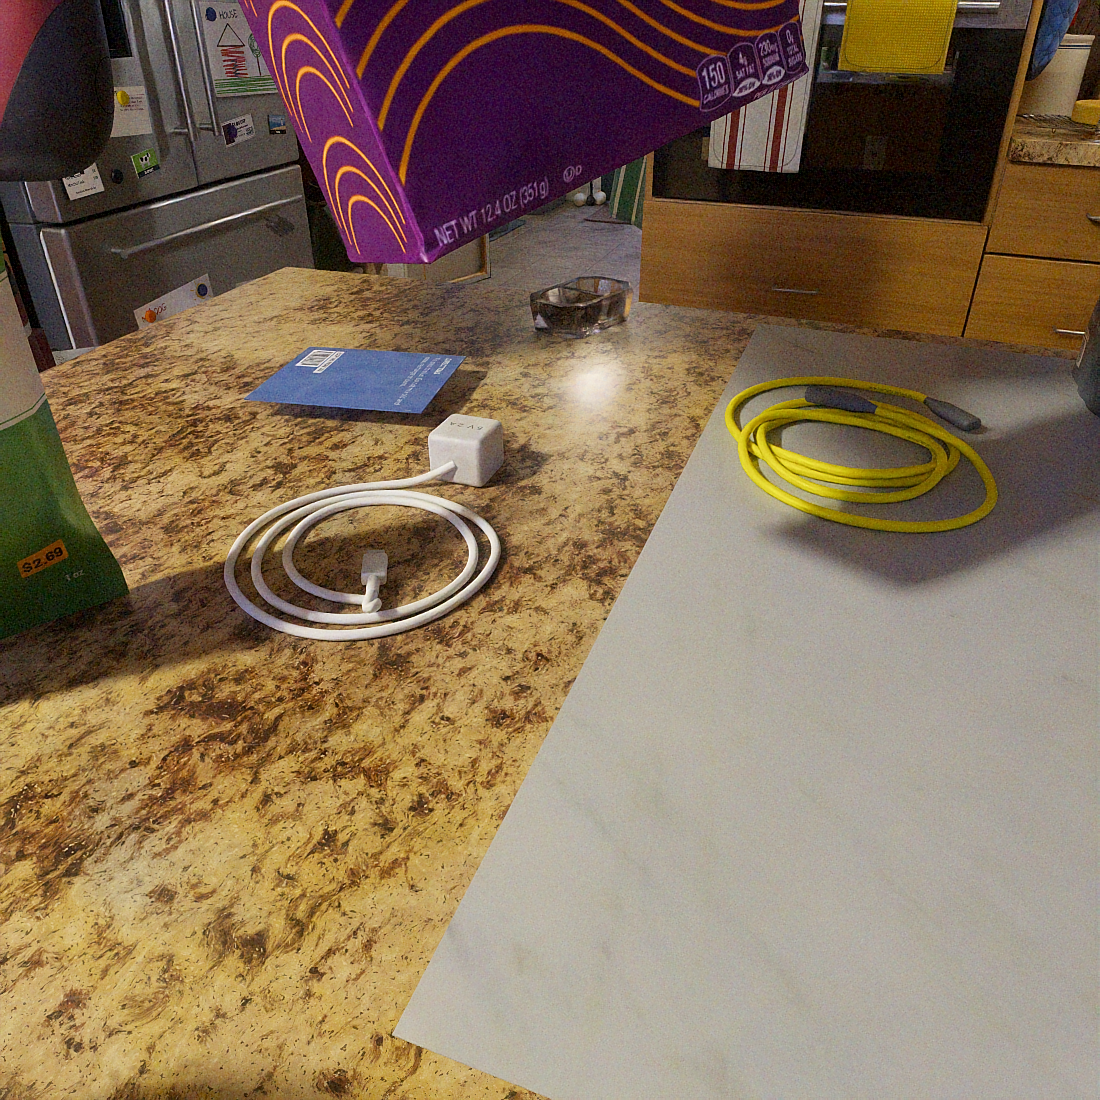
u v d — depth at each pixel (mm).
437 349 634
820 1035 209
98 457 487
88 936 234
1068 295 1780
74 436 511
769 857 254
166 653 339
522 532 415
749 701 312
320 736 300
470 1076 203
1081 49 1903
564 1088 200
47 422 319
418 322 688
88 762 290
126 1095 199
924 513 425
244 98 2263
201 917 240
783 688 317
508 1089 201
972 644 338
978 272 1839
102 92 677
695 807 271
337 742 298
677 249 2025
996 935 232
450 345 641
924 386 565
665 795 275
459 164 225
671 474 464
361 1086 202
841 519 414
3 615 342
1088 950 227
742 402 543
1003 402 543
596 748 293
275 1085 202
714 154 1822
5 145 653
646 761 287
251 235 2396
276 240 2501
